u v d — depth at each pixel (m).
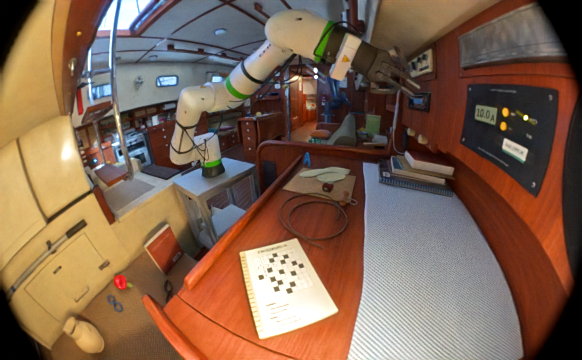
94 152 1.185
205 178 0.963
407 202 0.519
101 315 0.290
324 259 0.354
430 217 0.431
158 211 0.870
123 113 1.831
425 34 0.270
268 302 0.254
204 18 1.014
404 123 0.690
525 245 0.110
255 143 2.838
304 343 0.191
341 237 0.412
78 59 0.081
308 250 0.381
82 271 0.346
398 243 0.364
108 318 0.299
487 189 0.321
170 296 0.517
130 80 1.490
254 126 2.707
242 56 2.633
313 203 0.556
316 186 0.647
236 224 0.435
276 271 0.317
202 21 1.061
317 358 0.165
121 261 0.596
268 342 0.194
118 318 0.327
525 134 0.067
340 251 0.371
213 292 0.275
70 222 0.334
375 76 0.307
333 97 3.050
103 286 0.445
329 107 3.374
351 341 0.184
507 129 0.104
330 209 0.522
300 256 0.351
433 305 0.195
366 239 0.393
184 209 1.028
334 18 1.205
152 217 0.828
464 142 0.233
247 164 1.140
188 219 1.067
